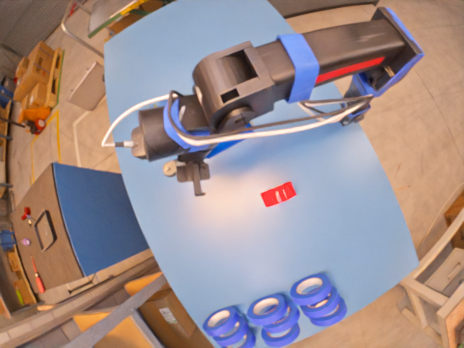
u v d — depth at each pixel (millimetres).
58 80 1516
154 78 636
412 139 1428
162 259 539
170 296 670
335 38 169
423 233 1302
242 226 562
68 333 256
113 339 329
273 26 675
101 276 1205
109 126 1421
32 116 1205
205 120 198
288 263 545
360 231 561
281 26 676
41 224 386
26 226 381
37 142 1395
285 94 193
